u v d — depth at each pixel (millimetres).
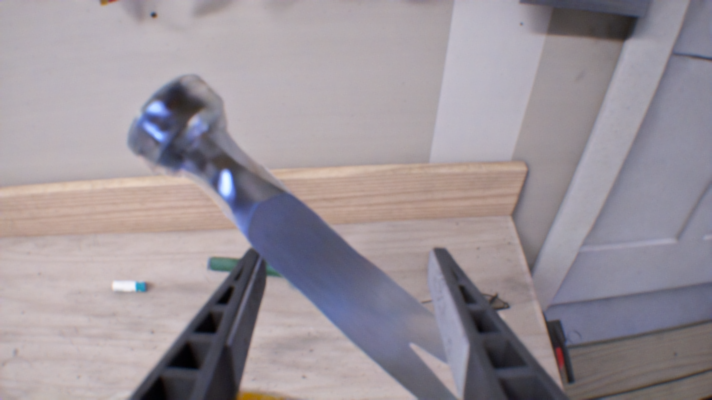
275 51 595
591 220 868
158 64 588
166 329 674
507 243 787
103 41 552
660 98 859
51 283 707
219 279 730
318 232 134
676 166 1001
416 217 804
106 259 741
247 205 133
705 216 1128
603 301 1356
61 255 741
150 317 684
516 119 702
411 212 795
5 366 611
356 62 617
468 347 111
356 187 745
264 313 698
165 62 587
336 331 685
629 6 519
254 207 132
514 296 726
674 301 1353
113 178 715
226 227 783
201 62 594
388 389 634
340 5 558
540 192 820
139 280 721
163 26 551
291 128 683
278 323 689
